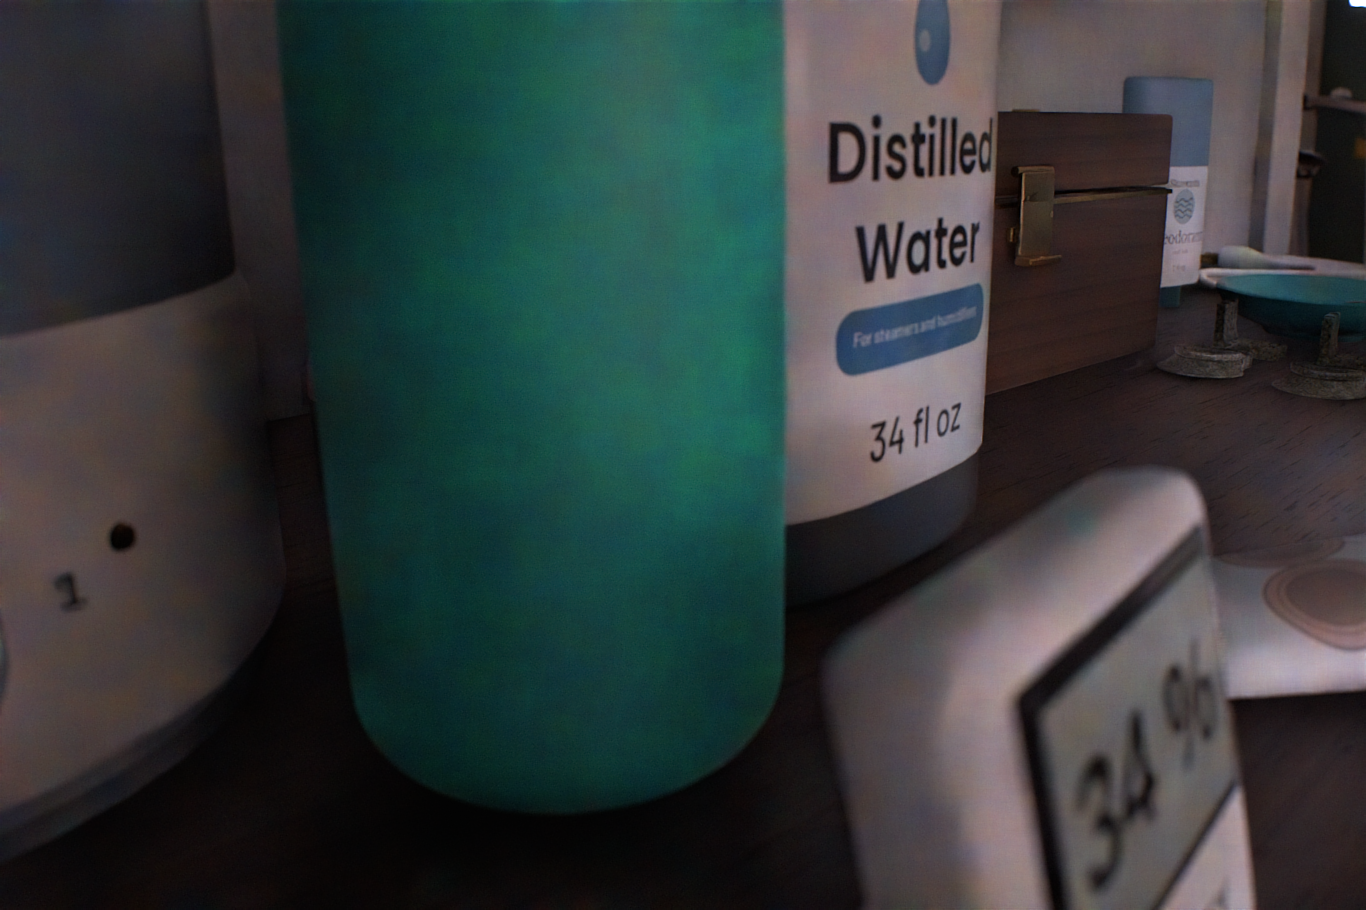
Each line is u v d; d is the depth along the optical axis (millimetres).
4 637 138
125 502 167
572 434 145
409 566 154
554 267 138
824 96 206
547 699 156
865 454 235
